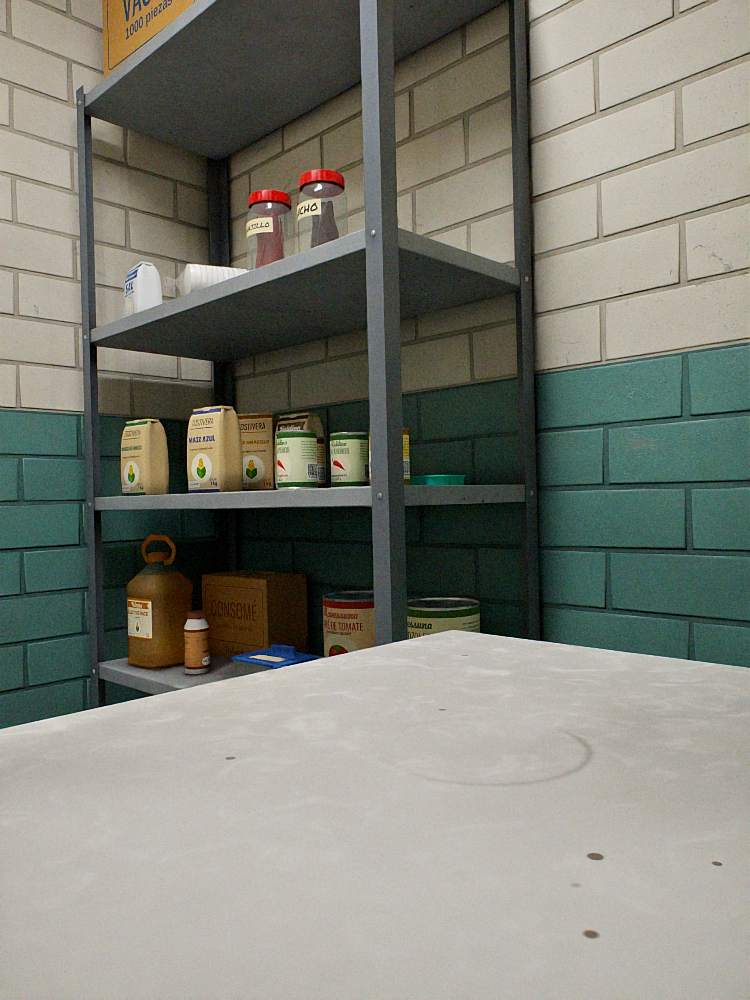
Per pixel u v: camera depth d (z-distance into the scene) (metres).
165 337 1.805
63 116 1.914
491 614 1.553
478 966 0.223
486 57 1.537
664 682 0.549
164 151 2.114
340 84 1.769
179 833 0.317
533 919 0.247
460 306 1.594
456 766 0.388
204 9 1.491
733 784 0.356
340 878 0.276
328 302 1.521
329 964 0.225
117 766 0.400
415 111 1.670
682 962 0.222
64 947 0.237
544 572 1.466
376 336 1.180
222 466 1.580
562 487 1.439
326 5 1.485
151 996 0.213
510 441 1.514
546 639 1.465
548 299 1.450
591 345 1.389
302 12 1.504
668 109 1.285
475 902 0.258
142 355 2.057
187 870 0.285
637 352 1.330
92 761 0.409
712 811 0.326
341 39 1.596
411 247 1.219
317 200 1.367
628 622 1.350
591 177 1.385
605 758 0.395
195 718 0.486
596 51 1.375
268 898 0.264
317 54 1.647
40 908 0.261
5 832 0.322
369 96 1.181
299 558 1.965
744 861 0.282
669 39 1.281
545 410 1.458
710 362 1.244
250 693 0.546
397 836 0.310
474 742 0.425
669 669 0.589
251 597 1.833
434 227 1.637
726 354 1.226
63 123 1.914
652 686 0.539
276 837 0.311
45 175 1.880
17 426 1.823
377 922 0.247
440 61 1.619
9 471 1.808
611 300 1.364
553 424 1.446
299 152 1.937
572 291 1.414
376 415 1.183
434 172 1.635
